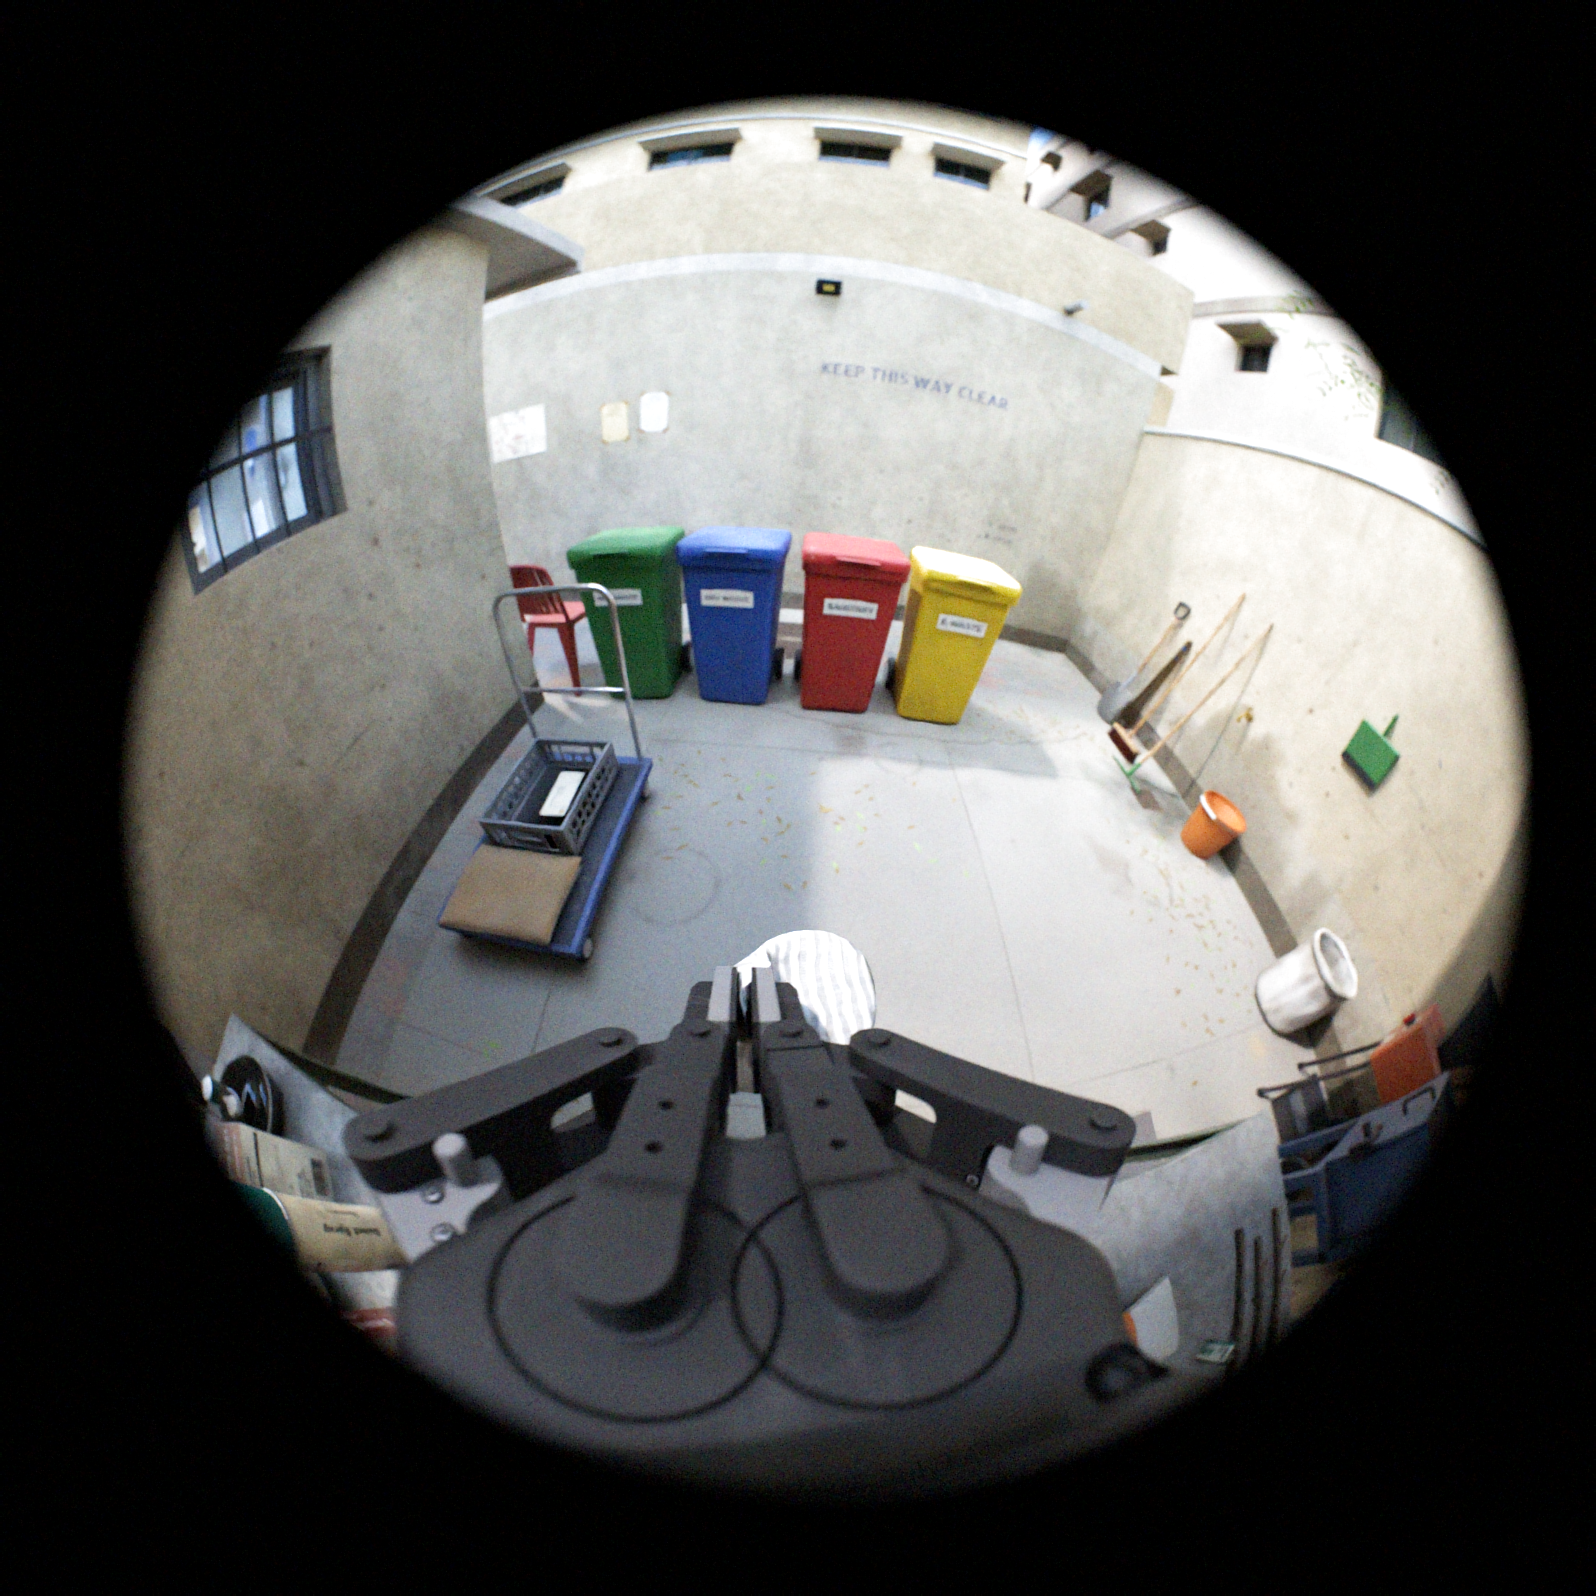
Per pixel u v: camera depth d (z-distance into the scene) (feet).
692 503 8.711
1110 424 6.598
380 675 3.061
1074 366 5.712
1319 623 3.576
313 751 2.276
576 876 3.785
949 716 7.333
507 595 3.429
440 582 3.666
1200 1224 0.634
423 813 4.034
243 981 1.236
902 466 8.133
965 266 4.281
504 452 6.874
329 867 2.522
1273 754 4.804
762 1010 0.309
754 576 5.409
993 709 8.207
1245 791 5.421
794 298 5.145
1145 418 6.225
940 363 6.212
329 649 2.274
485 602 4.659
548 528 8.669
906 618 6.892
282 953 1.779
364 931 2.952
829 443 7.771
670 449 7.658
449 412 2.607
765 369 6.419
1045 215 2.682
